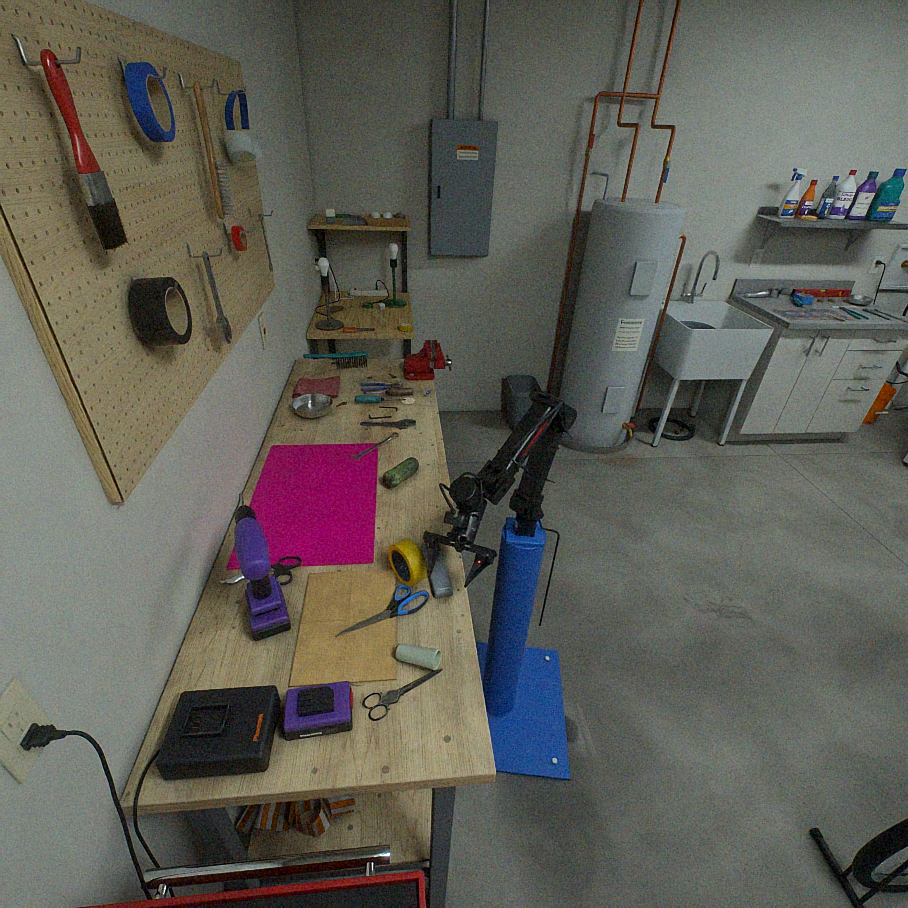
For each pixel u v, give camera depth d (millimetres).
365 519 1398
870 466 3407
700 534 2761
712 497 3047
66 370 684
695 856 1528
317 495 1479
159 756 812
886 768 1765
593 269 2907
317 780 846
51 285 651
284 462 1613
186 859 1060
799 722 1892
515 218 3118
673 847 1545
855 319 3114
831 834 1590
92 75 751
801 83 2868
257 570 947
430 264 3221
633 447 3495
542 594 2363
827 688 2014
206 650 1042
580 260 3300
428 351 2119
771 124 2968
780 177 3137
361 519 1398
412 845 1319
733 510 2949
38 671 645
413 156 2880
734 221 3258
